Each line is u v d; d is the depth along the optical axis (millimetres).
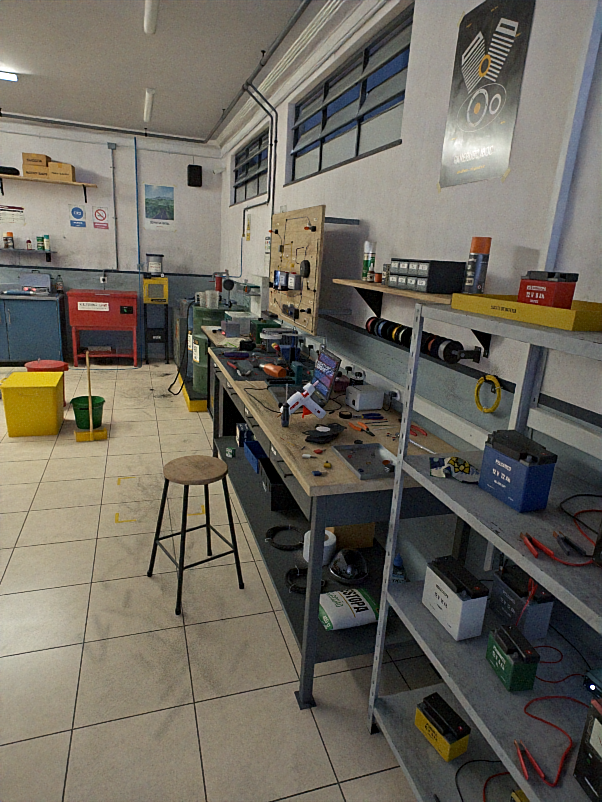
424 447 1979
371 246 2489
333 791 1619
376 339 2699
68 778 1615
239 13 3190
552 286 1269
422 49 2219
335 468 1782
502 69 1750
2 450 3995
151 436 4464
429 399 2227
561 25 1518
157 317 7407
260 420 2253
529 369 1619
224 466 2426
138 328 7370
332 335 3300
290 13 3146
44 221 6664
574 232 1483
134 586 2506
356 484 1679
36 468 3719
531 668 1291
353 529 2552
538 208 1610
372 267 2432
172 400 5538
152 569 2578
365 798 1605
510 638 1338
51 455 3955
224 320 4814
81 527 2991
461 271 1900
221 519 3166
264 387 2787
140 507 3254
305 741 1773
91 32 3642
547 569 1023
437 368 2162
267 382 2849
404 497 1796
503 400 1780
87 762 1665
